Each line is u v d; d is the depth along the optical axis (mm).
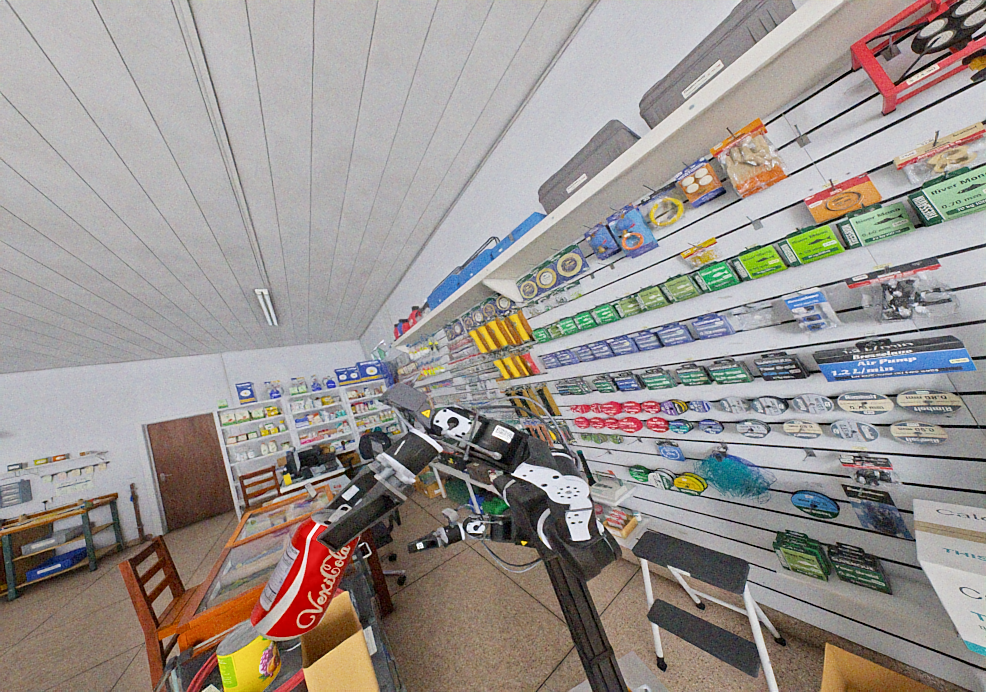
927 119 624
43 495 3440
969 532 548
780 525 994
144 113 1142
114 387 4019
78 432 3728
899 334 714
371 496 266
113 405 3960
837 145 724
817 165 756
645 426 1310
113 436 3871
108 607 2282
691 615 1023
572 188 1070
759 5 619
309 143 1421
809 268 808
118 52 954
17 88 987
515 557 1811
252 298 3005
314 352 5514
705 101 699
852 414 805
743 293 933
